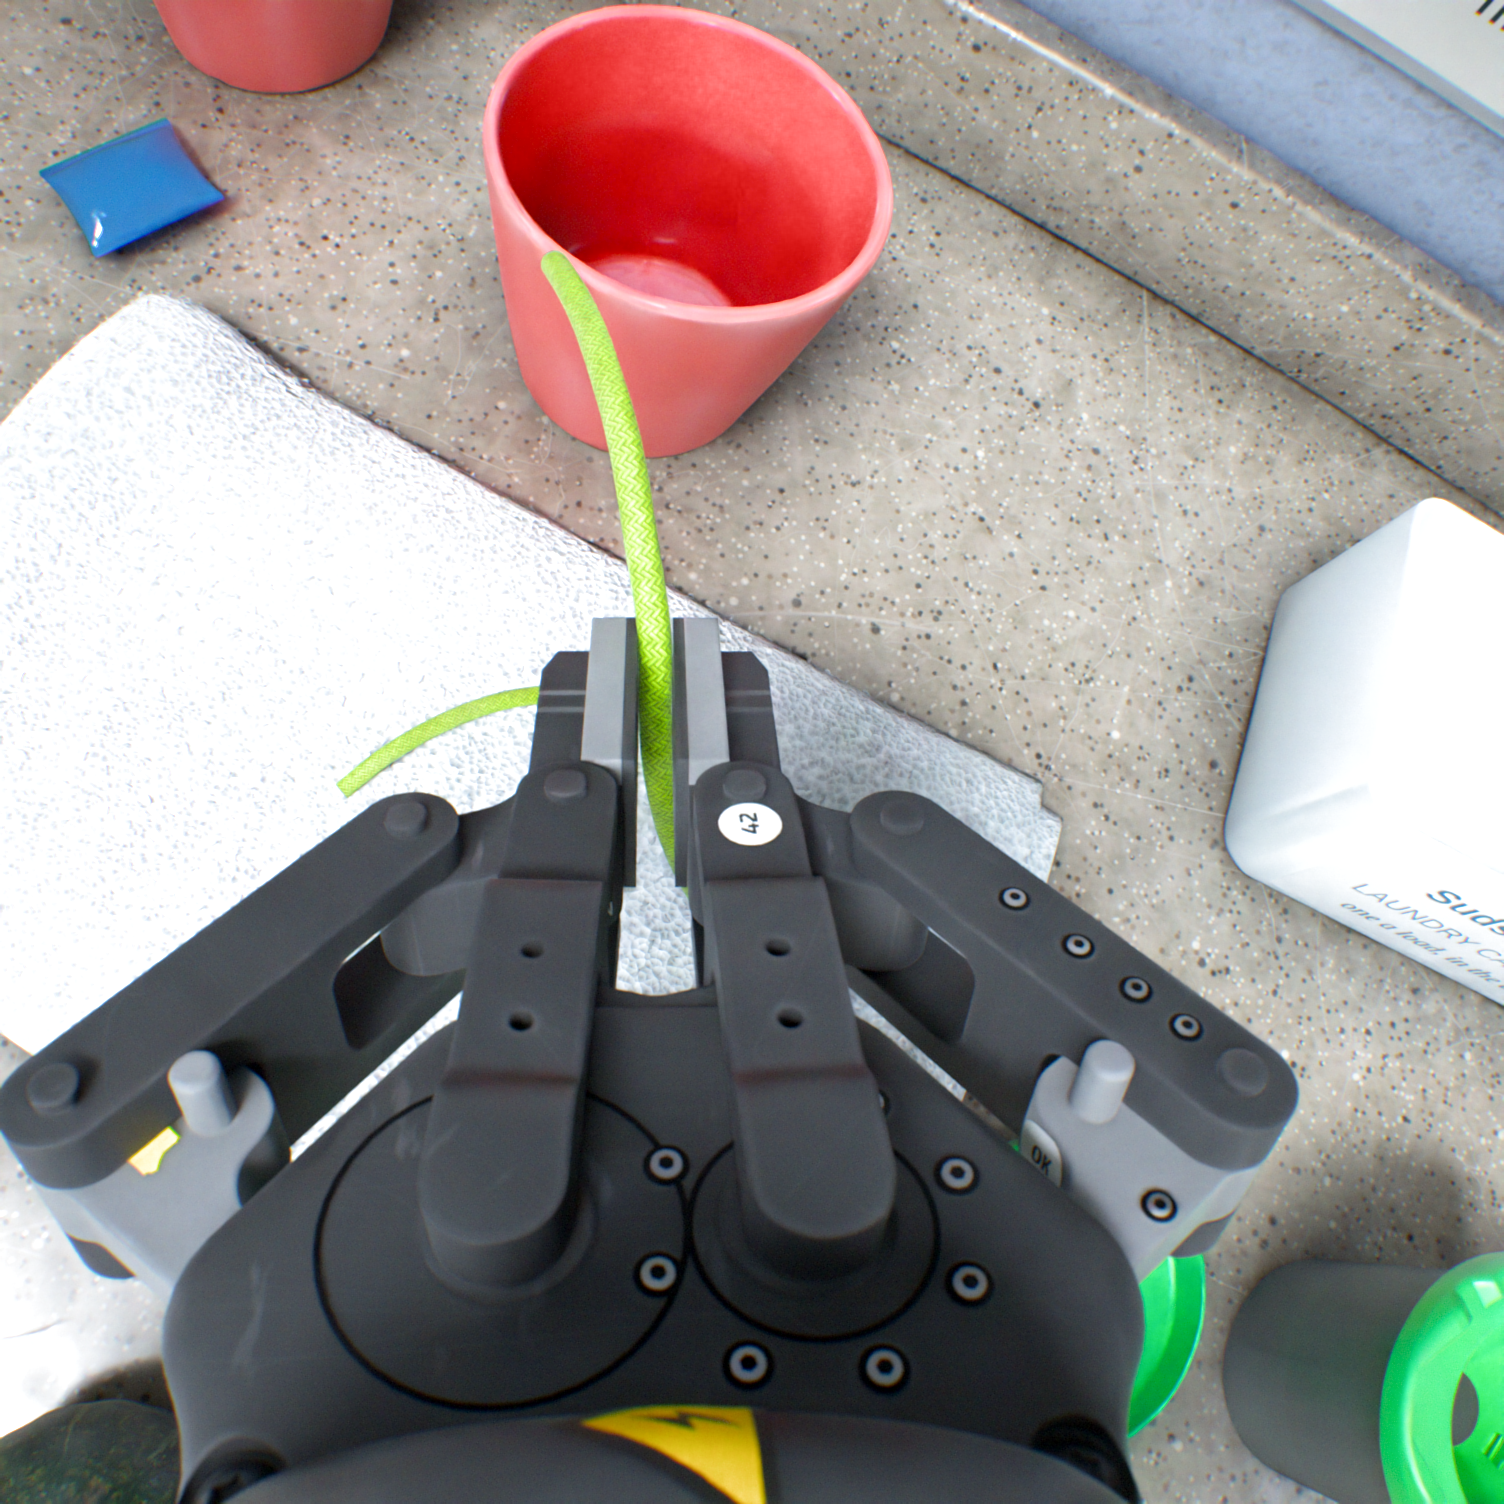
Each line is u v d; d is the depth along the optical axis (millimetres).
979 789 344
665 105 332
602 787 144
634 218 371
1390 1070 370
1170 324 440
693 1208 100
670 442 358
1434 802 400
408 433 358
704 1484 58
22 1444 232
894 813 140
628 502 170
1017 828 341
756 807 141
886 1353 90
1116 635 393
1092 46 379
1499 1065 381
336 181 378
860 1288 95
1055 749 376
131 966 277
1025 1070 129
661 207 367
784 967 115
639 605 172
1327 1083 364
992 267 428
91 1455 230
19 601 295
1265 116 376
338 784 300
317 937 122
